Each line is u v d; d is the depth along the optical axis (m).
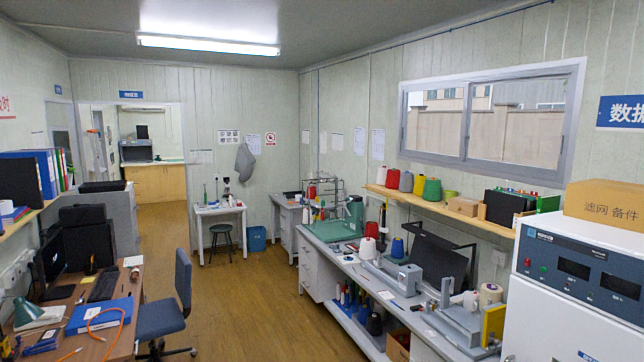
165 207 7.308
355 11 2.214
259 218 5.171
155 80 4.286
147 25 2.601
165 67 4.308
